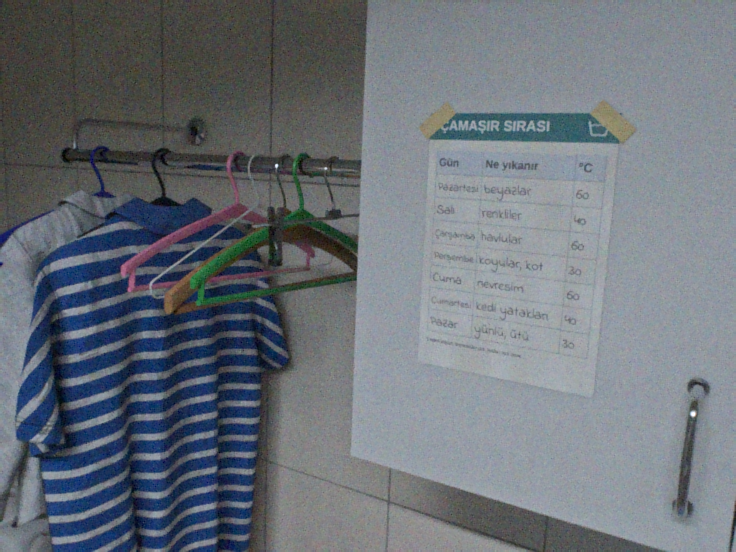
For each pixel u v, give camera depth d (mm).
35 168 1704
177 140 1436
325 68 1221
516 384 746
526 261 721
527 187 710
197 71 1381
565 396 719
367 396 852
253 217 1014
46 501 966
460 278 764
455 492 1195
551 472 738
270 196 1326
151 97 1459
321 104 1236
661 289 656
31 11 1633
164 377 1061
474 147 735
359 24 1174
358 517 1314
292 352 1347
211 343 1155
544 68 686
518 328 735
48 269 899
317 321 1304
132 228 993
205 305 821
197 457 1166
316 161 895
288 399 1368
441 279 776
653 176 646
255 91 1310
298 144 1274
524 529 1135
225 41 1333
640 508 693
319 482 1354
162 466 1080
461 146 742
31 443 931
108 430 981
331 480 1337
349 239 1038
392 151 789
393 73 775
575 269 695
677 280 647
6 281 1001
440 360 790
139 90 1475
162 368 1055
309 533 1386
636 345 674
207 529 1192
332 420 1317
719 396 641
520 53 697
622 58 647
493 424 767
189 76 1394
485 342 758
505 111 713
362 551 1320
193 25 1371
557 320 712
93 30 1527
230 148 1362
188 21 1376
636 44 639
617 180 664
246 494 1289
